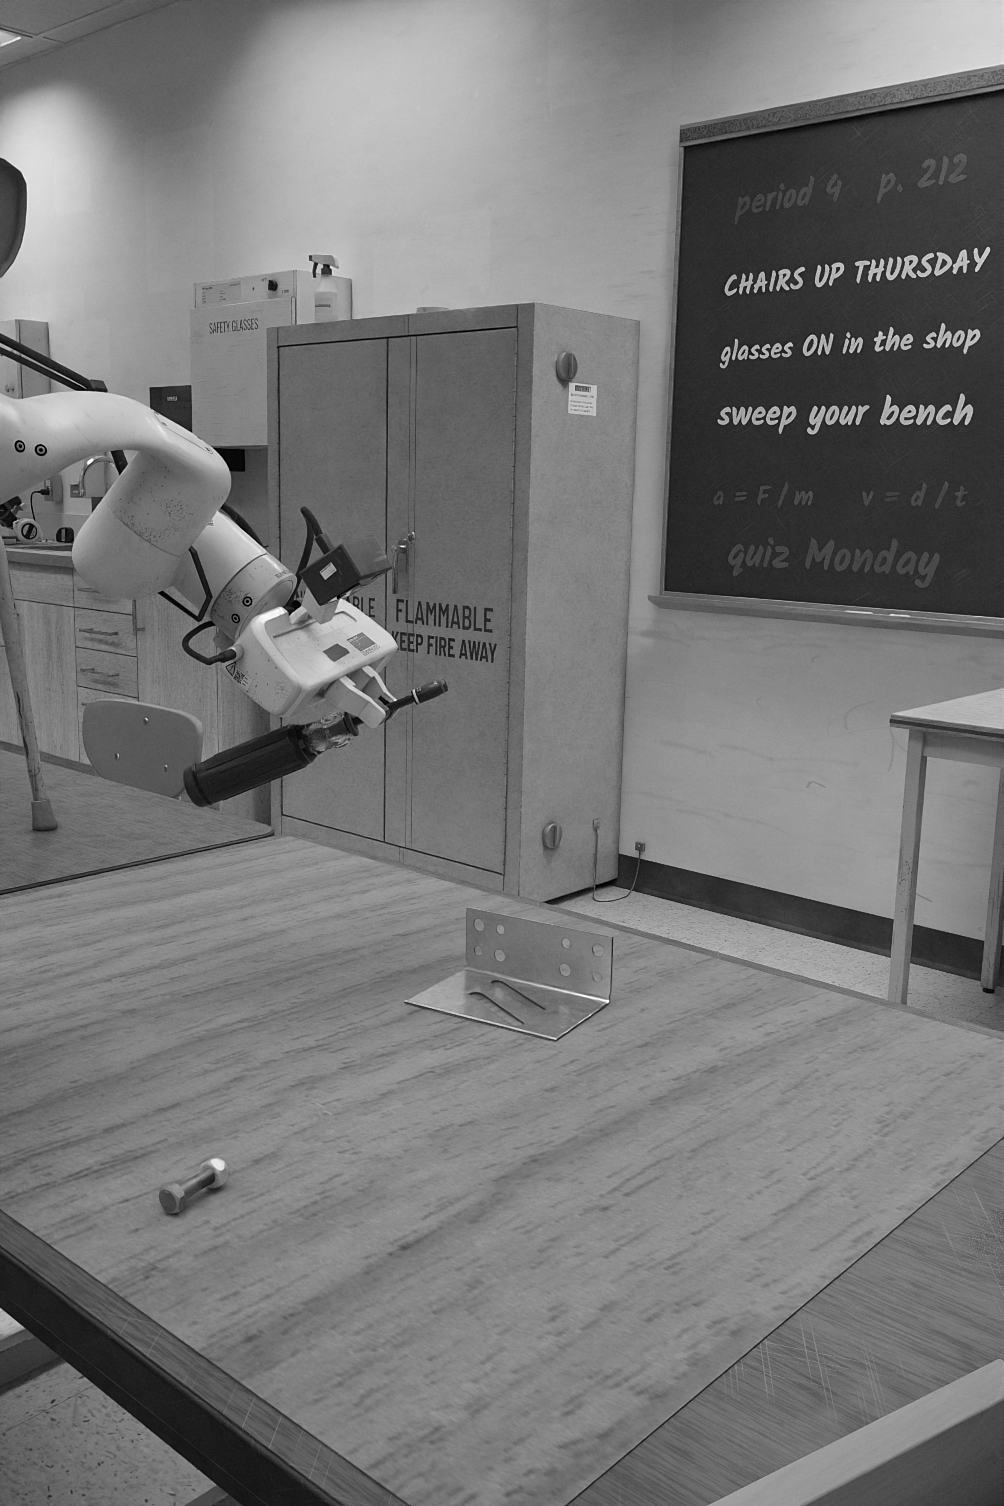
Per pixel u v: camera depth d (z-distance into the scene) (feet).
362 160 14.664
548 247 13.138
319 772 14.065
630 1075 3.373
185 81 16.495
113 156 17.664
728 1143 3.031
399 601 12.950
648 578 12.839
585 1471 2.006
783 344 11.546
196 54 16.293
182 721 7.553
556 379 11.763
